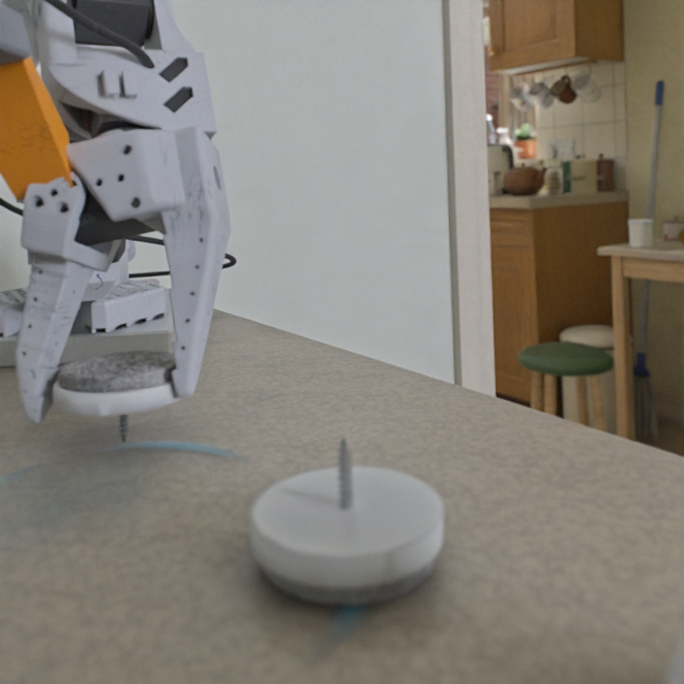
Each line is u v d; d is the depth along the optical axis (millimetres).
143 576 179
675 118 2690
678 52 2671
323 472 204
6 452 266
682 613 157
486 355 881
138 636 156
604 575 172
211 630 157
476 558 181
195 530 201
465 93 853
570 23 2682
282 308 725
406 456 248
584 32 2704
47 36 277
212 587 173
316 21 751
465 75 853
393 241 809
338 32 767
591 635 151
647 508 205
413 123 827
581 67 2975
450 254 858
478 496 216
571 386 2455
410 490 191
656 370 2796
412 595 167
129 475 241
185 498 221
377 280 795
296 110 736
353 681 139
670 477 225
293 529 172
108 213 257
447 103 852
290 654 148
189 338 257
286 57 729
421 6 834
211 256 263
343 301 769
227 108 691
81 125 291
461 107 849
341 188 768
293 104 734
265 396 322
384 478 199
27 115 246
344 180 770
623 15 2845
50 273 265
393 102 810
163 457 255
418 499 185
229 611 163
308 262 743
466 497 215
